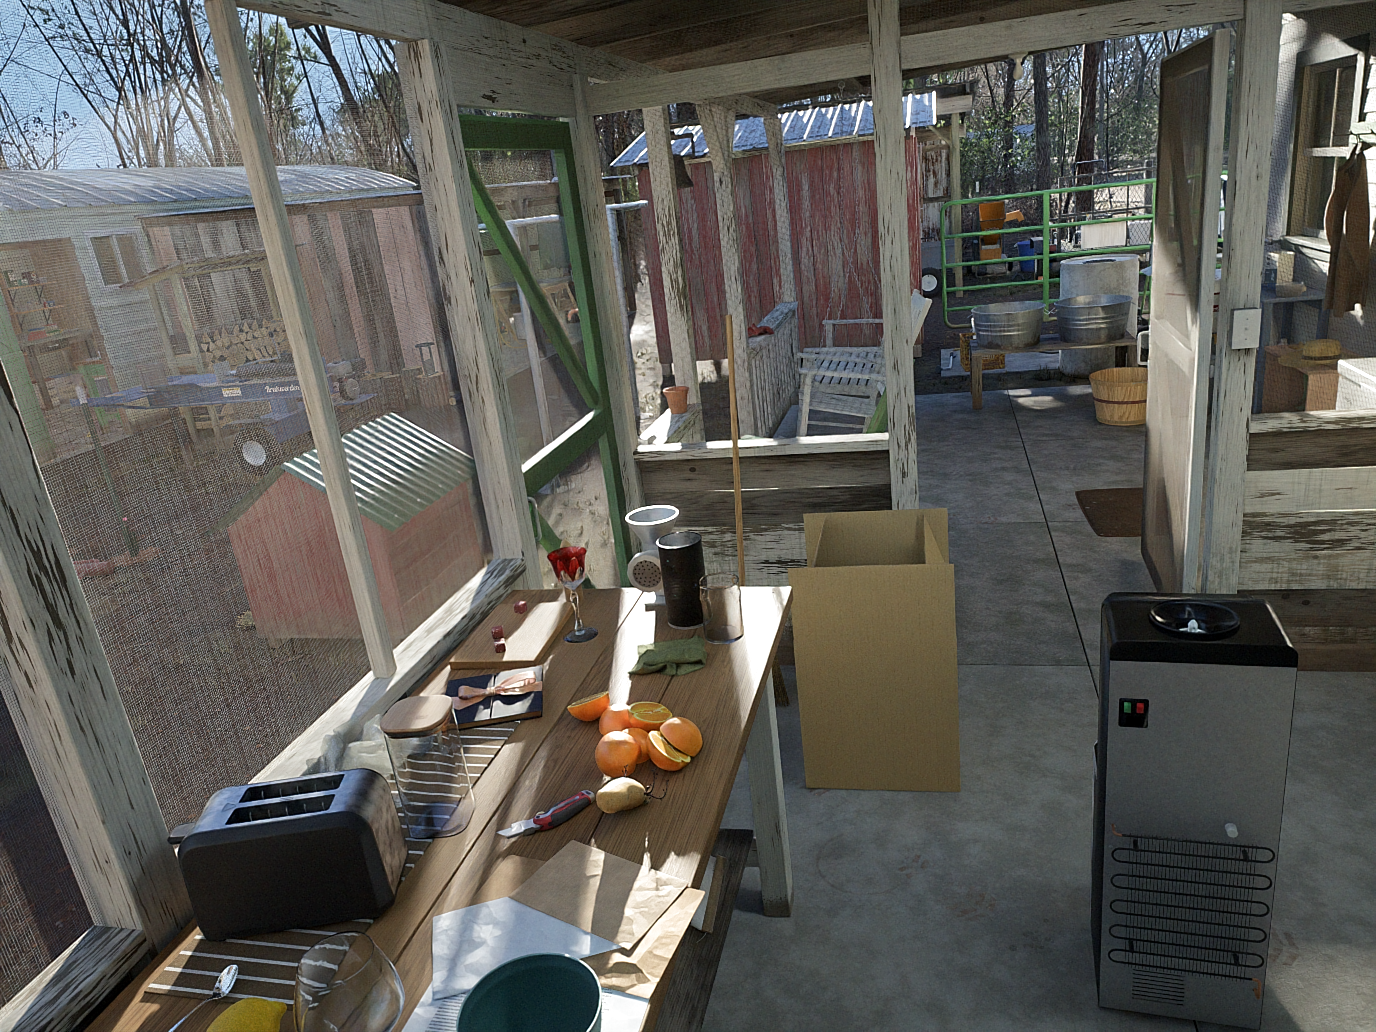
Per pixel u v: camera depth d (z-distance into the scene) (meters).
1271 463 3.112
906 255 3.101
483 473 2.571
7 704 1.253
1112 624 1.870
